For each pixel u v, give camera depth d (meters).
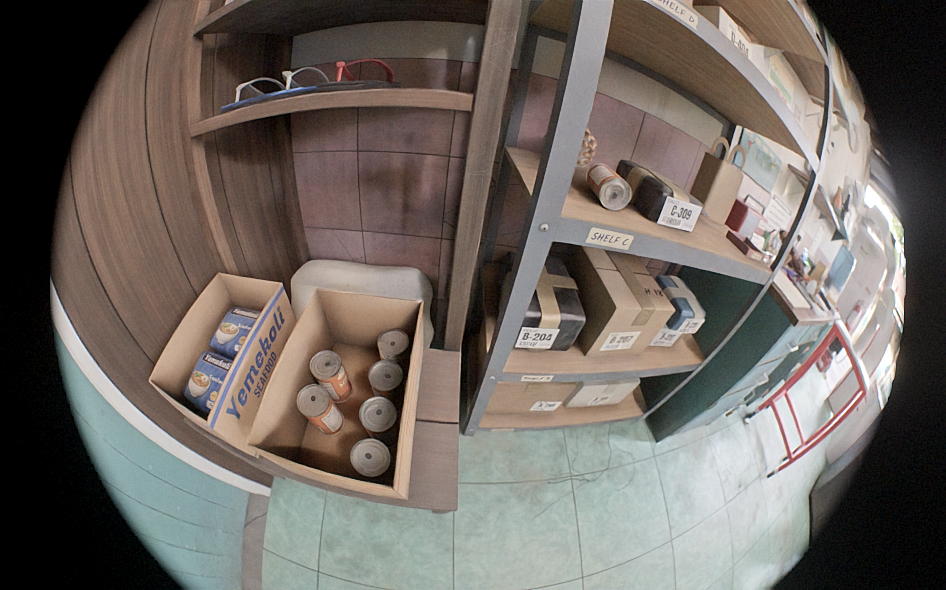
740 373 0.513
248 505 0.401
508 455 0.772
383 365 0.384
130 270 0.152
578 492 0.669
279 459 0.191
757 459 0.612
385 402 0.337
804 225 0.685
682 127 0.550
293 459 0.281
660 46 0.286
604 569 0.418
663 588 0.272
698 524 0.464
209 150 0.308
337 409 0.349
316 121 0.551
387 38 0.438
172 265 0.264
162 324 0.234
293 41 0.389
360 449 0.276
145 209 0.174
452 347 0.541
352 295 0.409
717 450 0.728
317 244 0.796
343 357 0.467
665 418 0.803
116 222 0.107
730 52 0.145
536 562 0.470
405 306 0.424
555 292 0.584
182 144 0.226
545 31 0.431
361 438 0.355
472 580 0.415
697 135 0.556
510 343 0.477
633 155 0.626
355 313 0.435
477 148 0.302
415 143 0.619
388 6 0.301
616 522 0.562
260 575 0.205
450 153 0.641
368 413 0.319
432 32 0.439
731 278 0.612
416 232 0.784
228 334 0.339
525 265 0.368
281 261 0.689
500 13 0.195
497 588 0.394
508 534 0.551
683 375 0.710
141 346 0.171
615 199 0.365
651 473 0.701
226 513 0.284
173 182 0.232
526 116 0.580
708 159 0.499
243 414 0.260
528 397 0.726
